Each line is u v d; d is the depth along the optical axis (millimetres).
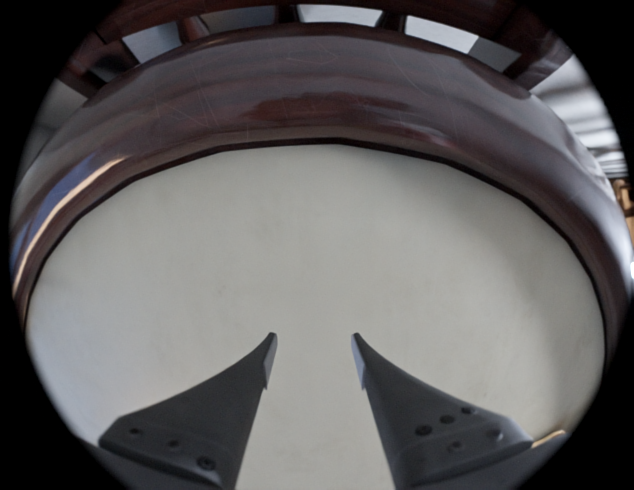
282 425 190
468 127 145
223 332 183
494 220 181
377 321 185
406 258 182
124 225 174
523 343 191
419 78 137
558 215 164
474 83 137
